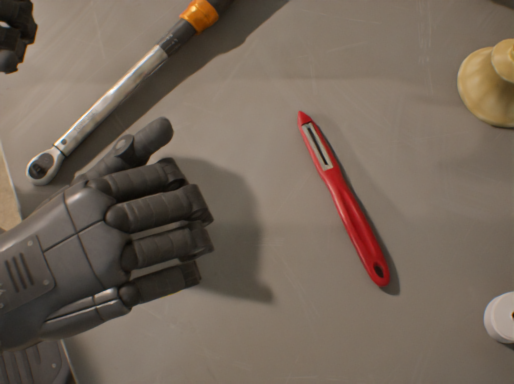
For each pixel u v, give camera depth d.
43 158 0.614
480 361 0.564
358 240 0.586
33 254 0.388
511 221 0.601
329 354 0.570
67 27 0.670
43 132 0.636
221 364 0.569
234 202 0.611
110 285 0.385
